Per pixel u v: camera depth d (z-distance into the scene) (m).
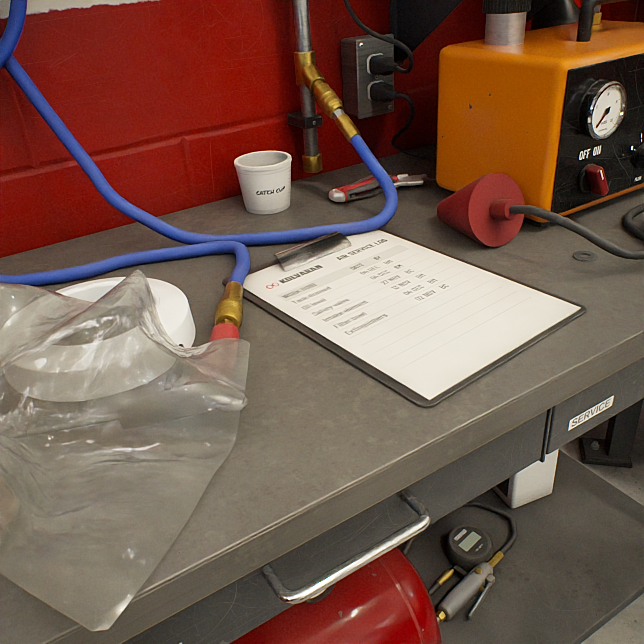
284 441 0.494
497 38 0.790
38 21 0.765
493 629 1.118
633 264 0.706
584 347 0.575
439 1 0.930
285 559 0.525
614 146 0.783
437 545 1.279
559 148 0.731
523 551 1.253
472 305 0.643
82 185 0.867
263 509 0.436
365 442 0.486
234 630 0.527
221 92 0.918
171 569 0.398
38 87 0.792
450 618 1.130
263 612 0.538
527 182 0.773
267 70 0.942
